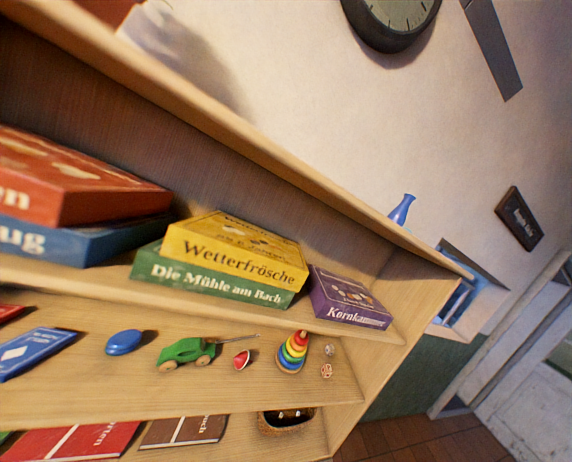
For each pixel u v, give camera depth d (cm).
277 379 49.5
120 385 33.4
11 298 37.0
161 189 37.0
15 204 19.3
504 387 188.4
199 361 42.0
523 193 92.4
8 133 25.8
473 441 162.7
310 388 52.0
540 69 67.2
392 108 53.8
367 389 58.8
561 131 84.6
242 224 43.3
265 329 64.2
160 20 33.4
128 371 35.8
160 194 35.9
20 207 19.5
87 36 13.8
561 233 125.1
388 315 51.3
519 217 96.0
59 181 21.2
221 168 43.9
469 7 50.0
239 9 36.2
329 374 57.6
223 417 54.5
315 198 54.8
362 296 55.3
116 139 36.2
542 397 167.4
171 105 25.1
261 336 60.4
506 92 64.7
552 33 63.3
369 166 58.1
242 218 49.7
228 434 53.2
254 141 19.7
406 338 54.2
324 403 50.3
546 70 68.4
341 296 46.6
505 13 55.0
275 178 48.9
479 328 138.9
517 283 130.7
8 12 21.7
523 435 168.3
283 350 54.3
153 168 39.7
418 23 45.3
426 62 52.3
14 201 19.2
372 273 74.8
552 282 189.3
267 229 53.2
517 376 183.9
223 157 43.2
